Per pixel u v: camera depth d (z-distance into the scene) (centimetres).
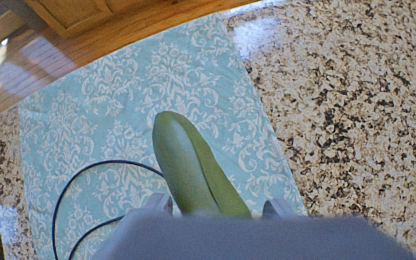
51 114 30.4
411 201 21.5
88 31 154.1
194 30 31.0
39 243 25.2
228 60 29.2
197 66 29.4
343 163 24.0
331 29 29.0
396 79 25.9
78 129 29.1
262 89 27.6
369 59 27.1
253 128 26.3
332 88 26.6
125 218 7.9
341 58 27.6
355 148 24.3
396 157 23.2
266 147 25.6
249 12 31.2
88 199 26.2
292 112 26.4
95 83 30.8
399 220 21.2
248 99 27.4
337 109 25.8
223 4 145.1
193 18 144.2
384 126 24.5
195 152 12.2
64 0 112.7
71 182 27.1
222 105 27.5
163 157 12.5
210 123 27.1
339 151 24.5
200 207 10.5
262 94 27.5
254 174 24.9
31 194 27.3
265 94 27.4
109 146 27.8
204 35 30.7
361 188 23.0
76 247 24.5
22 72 153.8
